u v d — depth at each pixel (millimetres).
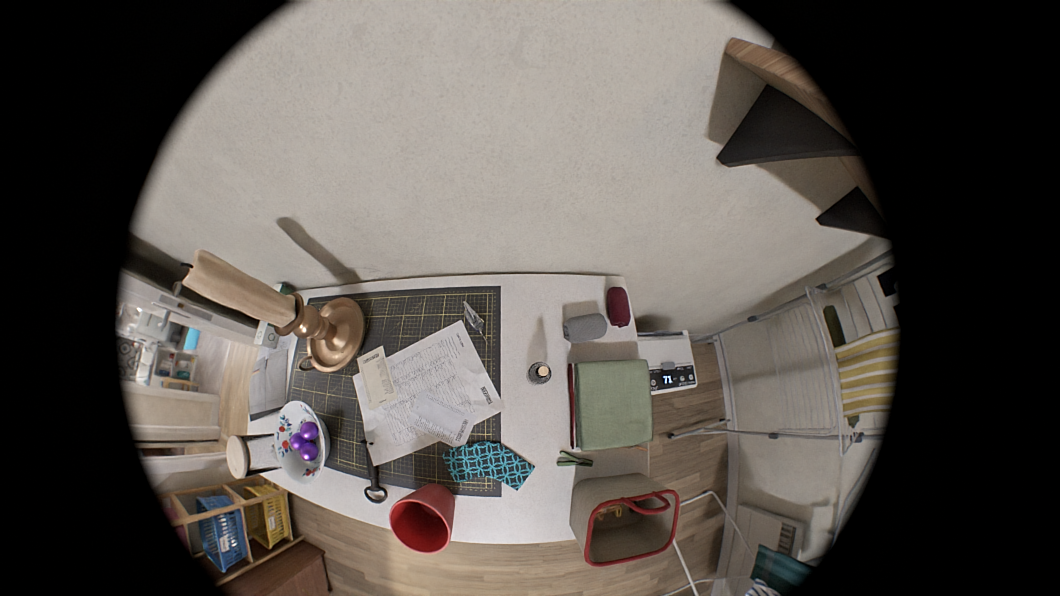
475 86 137
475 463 330
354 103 127
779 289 468
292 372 392
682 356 633
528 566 758
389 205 282
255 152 124
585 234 364
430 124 173
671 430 1002
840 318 310
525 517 304
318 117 126
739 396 916
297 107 104
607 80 121
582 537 224
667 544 189
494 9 67
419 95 138
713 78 80
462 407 376
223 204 162
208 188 121
